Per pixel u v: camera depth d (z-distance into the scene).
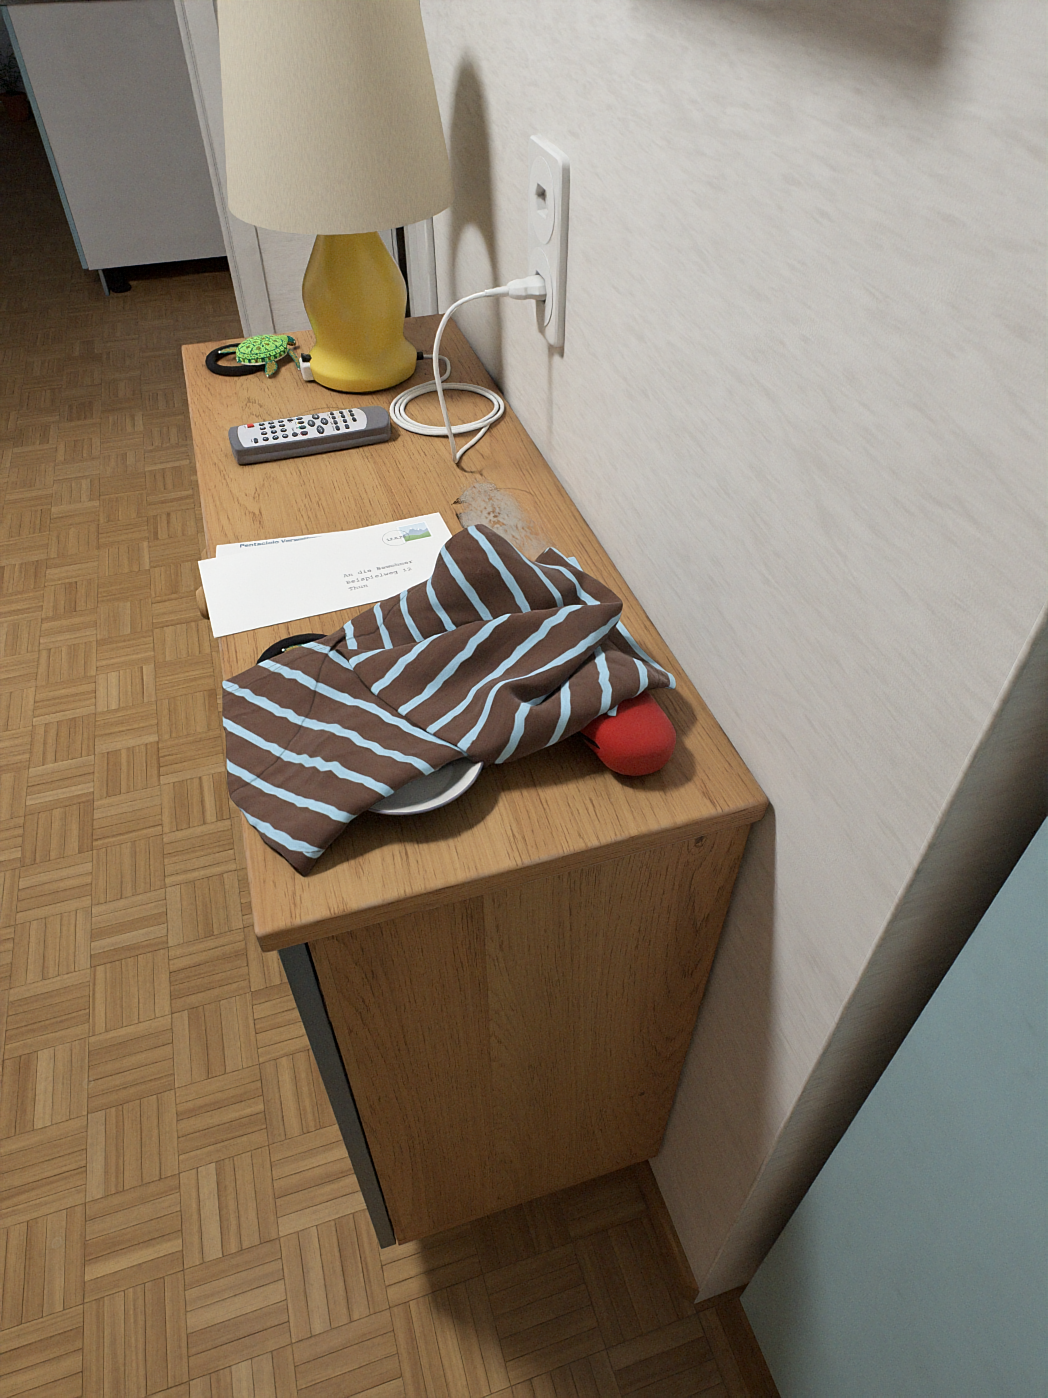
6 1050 1.371
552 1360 1.099
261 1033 1.391
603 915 0.691
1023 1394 0.559
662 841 0.632
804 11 0.441
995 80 0.347
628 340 0.717
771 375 0.535
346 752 0.629
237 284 2.372
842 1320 0.792
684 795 0.642
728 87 0.515
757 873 0.697
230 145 0.900
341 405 1.057
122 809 1.700
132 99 3.091
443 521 0.885
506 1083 0.842
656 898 0.699
